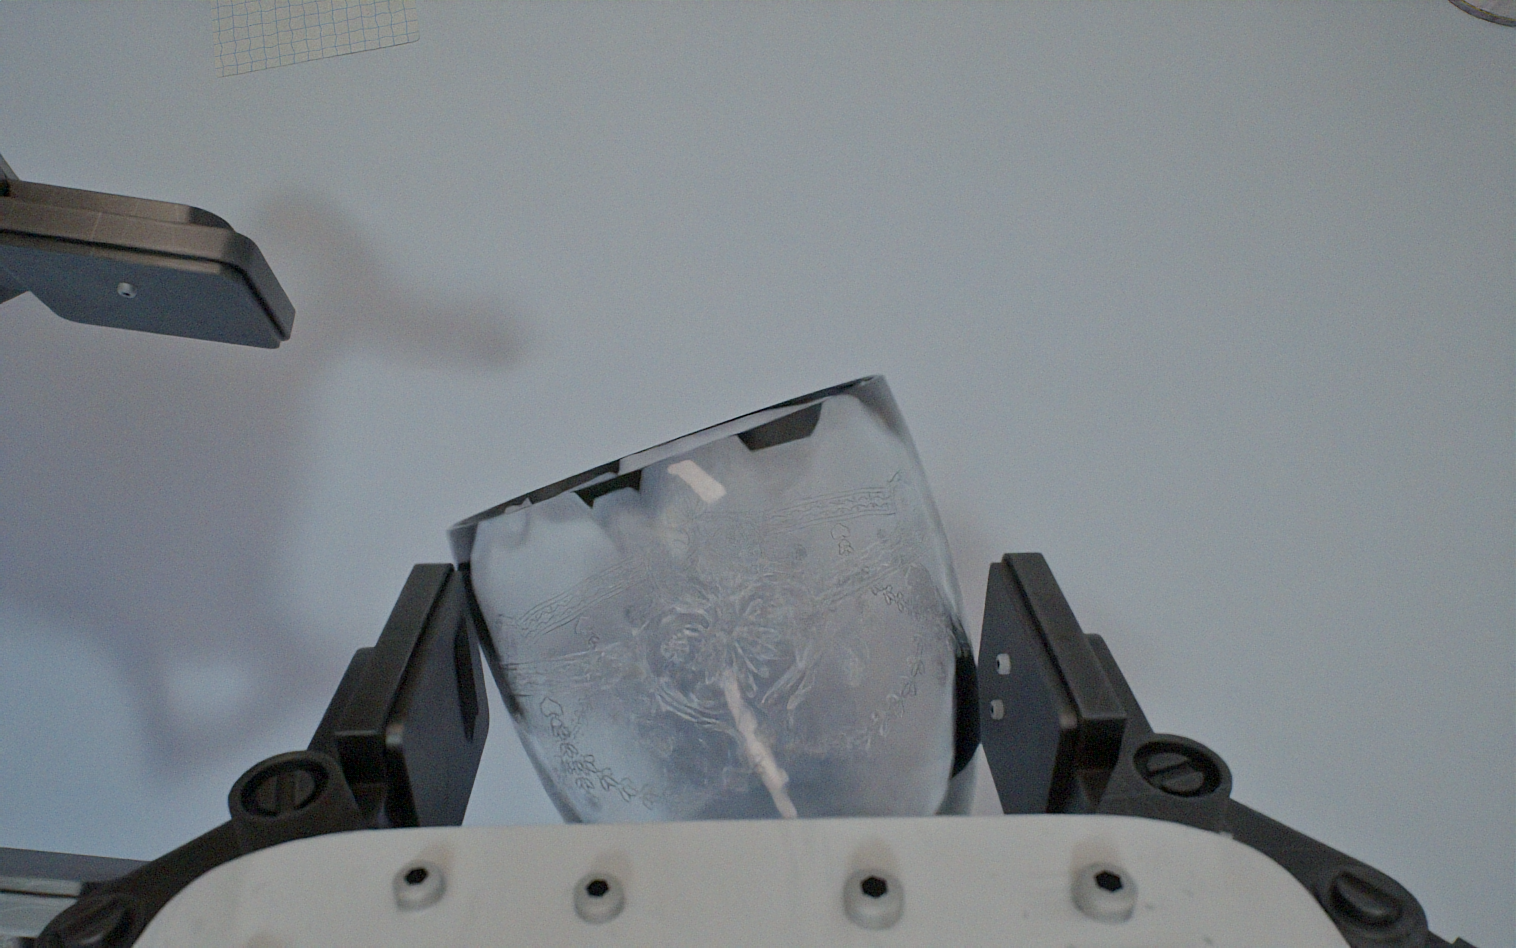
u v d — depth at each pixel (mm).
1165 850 87
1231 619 319
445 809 140
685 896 83
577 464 330
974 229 347
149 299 167
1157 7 365
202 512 327
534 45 362
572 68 360
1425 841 305
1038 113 356
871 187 350
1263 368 336
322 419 333
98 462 330
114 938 103
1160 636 318
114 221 154
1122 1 366
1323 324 340
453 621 146
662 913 81
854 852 87
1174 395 334
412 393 335
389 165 352
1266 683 315
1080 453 330
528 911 82
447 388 335
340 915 82
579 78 359
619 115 356
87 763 310
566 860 86
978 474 329
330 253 345
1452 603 320
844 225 347
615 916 81
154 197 350
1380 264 344
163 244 154
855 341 338
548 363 337
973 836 88
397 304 341
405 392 335
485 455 330
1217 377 336
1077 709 123
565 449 331
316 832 109
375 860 87
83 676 316
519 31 363
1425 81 359
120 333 339
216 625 319
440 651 139
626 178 351
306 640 318
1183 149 353
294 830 109
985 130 355
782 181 351
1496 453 330
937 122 355
